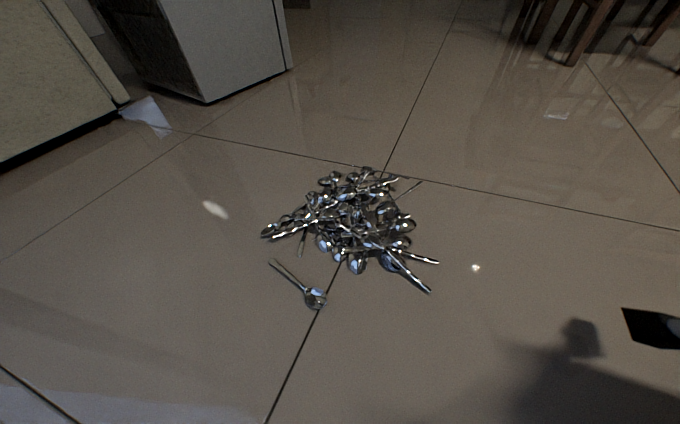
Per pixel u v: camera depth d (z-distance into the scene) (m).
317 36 1.493
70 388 0.313
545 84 0.886
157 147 0.700
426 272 0.403
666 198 0.492
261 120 0.785
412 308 0.364
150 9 0.689
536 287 0.378
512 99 0.815
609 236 0.436
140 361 0.331
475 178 0.555
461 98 0.835
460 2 2.087
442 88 0.897
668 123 0.678
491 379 0.302
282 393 0.301
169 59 0.800
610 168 0.560
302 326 0.353
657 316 0.258
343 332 0.345
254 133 0.731
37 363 0.334
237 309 0.374
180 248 0.456
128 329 0.360
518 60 1.066
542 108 0.765
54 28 0.631
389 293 0.381
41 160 0.678
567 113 0.737
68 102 0.690
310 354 0.328
